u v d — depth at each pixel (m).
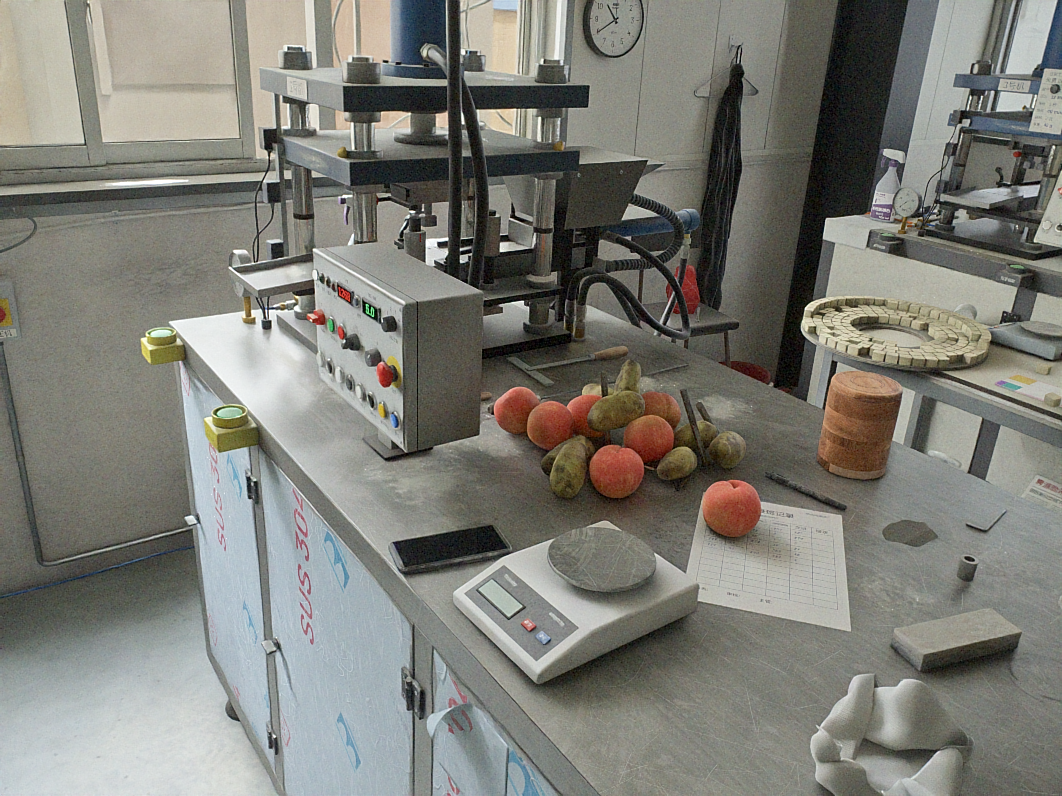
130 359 2.848
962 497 1.454
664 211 2.241
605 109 3.546
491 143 1.918
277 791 2.019
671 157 3.823
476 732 1.075
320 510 1.410
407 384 1.301
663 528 1.323
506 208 3.446
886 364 2.598
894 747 0.919
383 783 1.396
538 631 1.030
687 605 1.108
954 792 0.876
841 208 4.360
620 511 1.363
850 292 3.474
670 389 1.823
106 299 2.745
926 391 2.589
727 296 4.333
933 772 0.886
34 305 2.640
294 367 1.842
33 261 2.598
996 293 3.003
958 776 0.881
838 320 2.874
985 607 1.178
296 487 1.499
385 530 1.284
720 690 1.009
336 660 1.482
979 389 2.499
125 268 2.745
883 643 1.099
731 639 1.093
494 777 1.056
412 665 1.208
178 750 2.320
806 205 4.405
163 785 2.216
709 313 3.650
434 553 1.218
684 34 3.638
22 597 2.875
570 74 3.396
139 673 2.576
